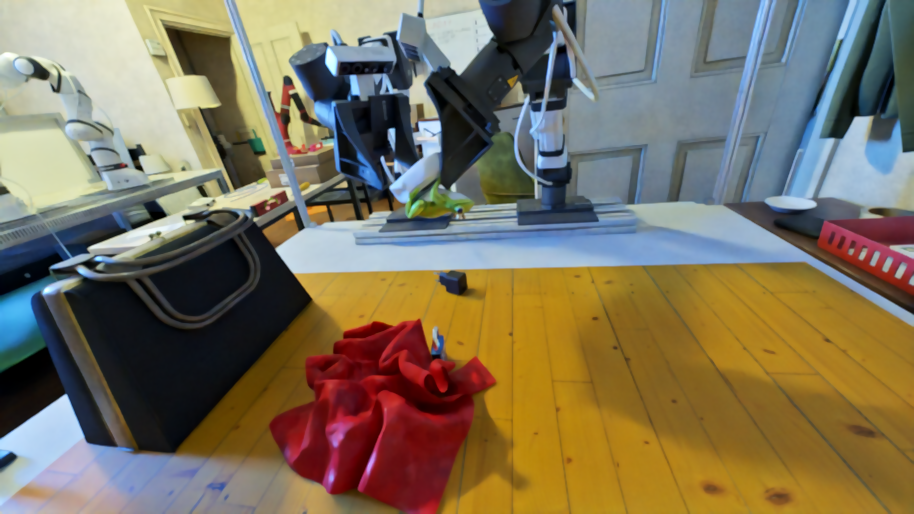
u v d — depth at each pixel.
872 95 0.804
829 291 0.520
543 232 0.836
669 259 0.668
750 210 0.981
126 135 3.348
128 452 0.418
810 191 1.068
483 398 0.423
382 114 0.474
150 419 0.395
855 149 0.944
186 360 0.439
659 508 0.295
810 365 0.405
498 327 0.544
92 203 1.761
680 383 0.406
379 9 3.597
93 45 2.968
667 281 0.598
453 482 0.337
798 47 0.993
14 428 1.441
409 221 0.941
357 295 0.694
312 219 3.690
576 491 0.315
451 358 0.494
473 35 3.565
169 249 0.451
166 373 0.414
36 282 2.367
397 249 0.887
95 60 3.030
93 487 0.382
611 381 0.422
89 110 1.812
